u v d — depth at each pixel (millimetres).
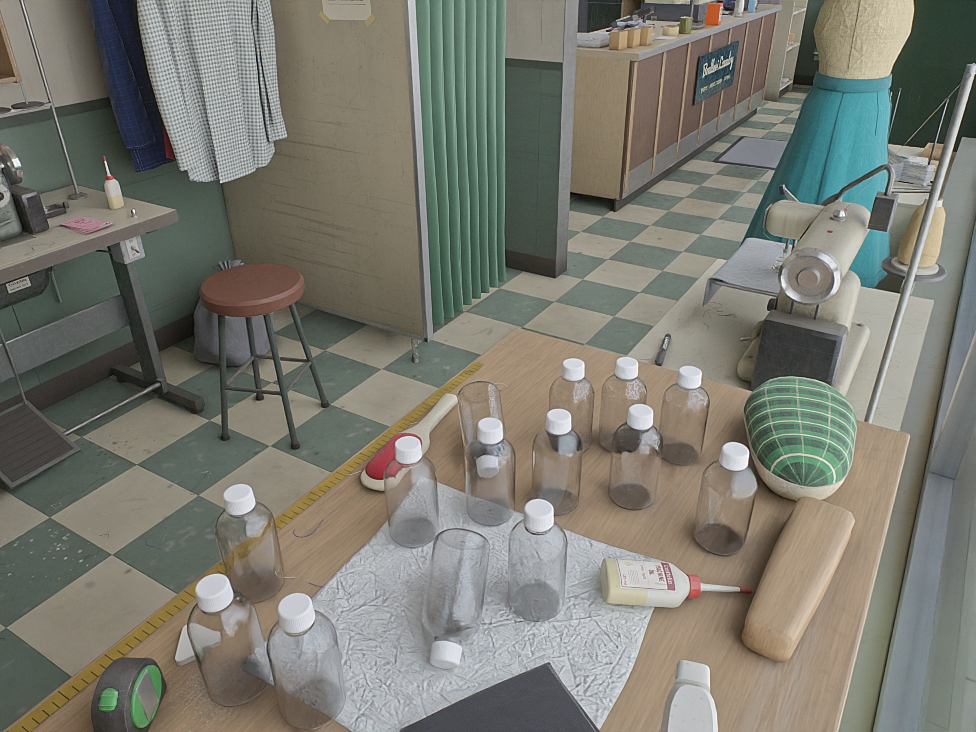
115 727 661
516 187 3706
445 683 741
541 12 3257
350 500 980
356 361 3109
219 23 2439
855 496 976
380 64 2541
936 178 1039
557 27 3248
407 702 723
